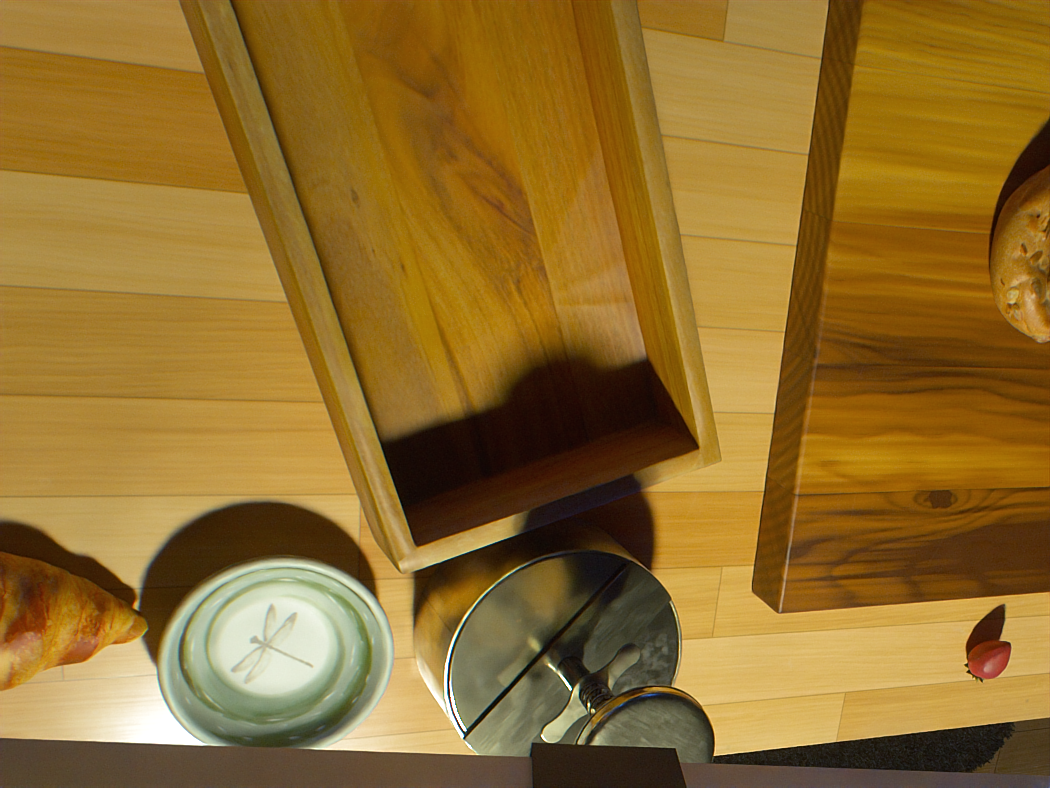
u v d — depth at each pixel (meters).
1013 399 0.741
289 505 0.609
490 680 0.644
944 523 0.757
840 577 0.738
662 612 0.673
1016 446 0.757
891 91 0.627
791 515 0.706
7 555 0.554
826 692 0.810
